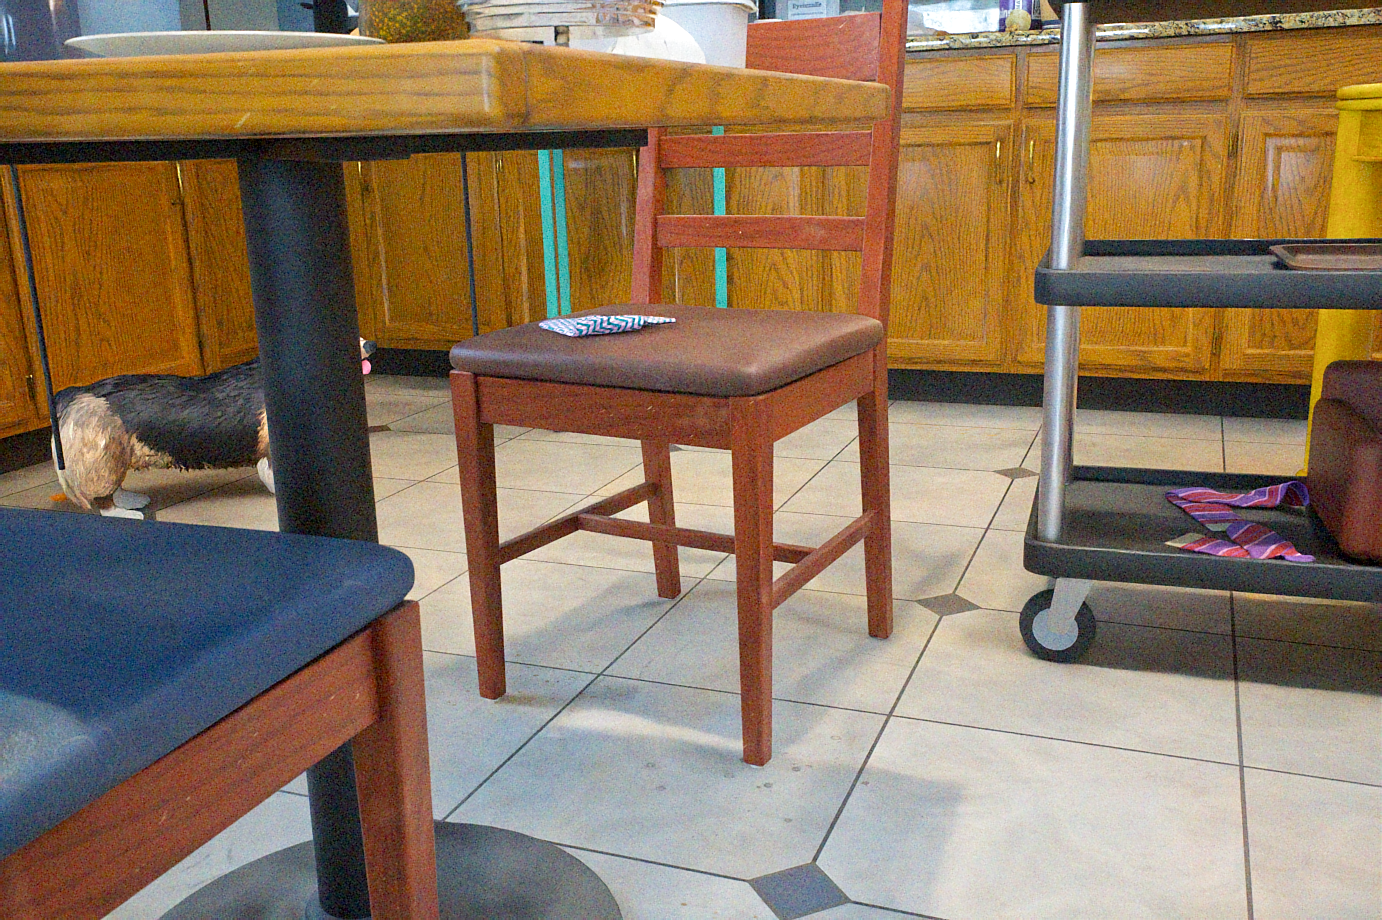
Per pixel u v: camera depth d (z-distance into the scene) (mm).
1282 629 1827
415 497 2620
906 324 3258
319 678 713
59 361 2919
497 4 674
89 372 2998
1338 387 1796
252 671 646
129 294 3088
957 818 1354
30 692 563
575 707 1639
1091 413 3193
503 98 483
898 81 1641
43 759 527
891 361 3315
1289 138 2853
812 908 1204
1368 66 2760
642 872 1271
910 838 1318
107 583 694
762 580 1403
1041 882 1238
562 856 1268
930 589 2019
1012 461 2764
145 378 2484
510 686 1708
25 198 2802
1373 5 1724
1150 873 1249
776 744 1526
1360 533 1605
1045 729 1546
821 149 1716
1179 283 1530
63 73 544
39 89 550
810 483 2639
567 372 1456
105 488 2420
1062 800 1384
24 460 2954
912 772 1452
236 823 1388
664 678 1718
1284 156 2858
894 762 1475
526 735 1567
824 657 1771
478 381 1545
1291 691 1632
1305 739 1507
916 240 3197
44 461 3005
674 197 3404
